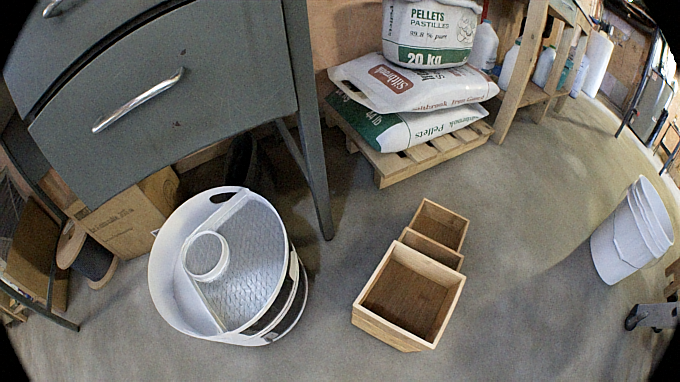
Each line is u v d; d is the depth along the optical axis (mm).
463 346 422
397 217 667
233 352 437
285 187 758
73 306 406
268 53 217
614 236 371
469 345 420
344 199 716
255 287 339
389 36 556
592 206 618
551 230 583
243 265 364
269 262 367
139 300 494
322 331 479
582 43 649
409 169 730
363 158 827
